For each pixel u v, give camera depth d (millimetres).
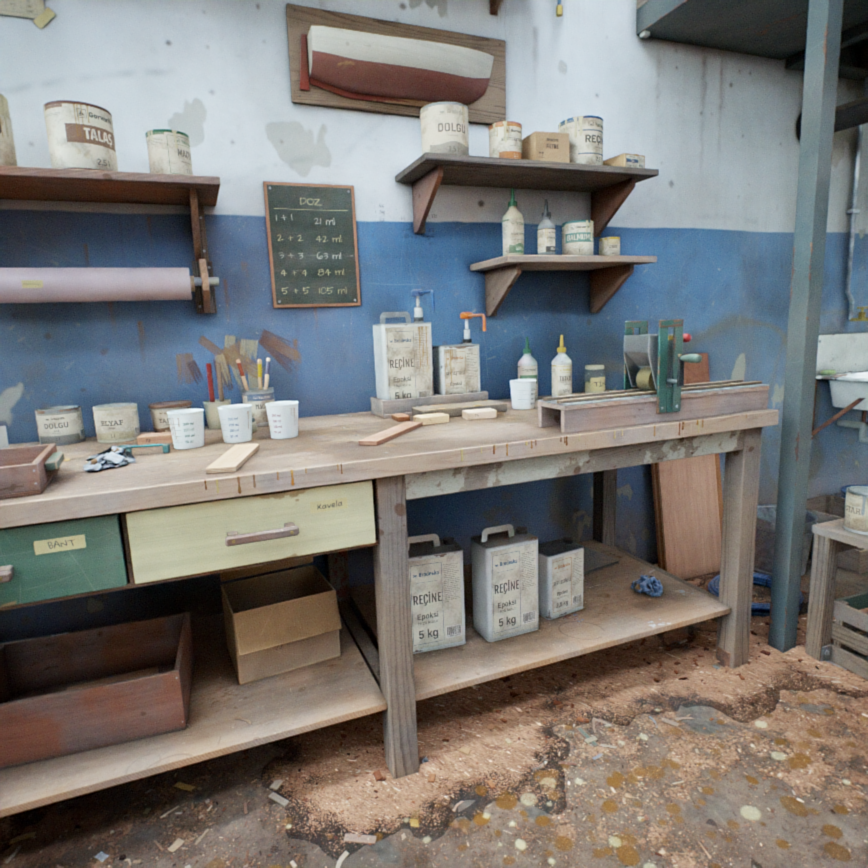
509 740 1631
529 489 2472
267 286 1972
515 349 2350
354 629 1888
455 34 2061
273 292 1975
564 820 1377
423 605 1683
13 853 1347
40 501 1103
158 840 1368
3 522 1086
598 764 1547
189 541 1226
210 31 1803
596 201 2342
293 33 1872
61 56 1677
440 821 1389
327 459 1349
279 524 1290
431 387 2005
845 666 1919
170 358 1896
